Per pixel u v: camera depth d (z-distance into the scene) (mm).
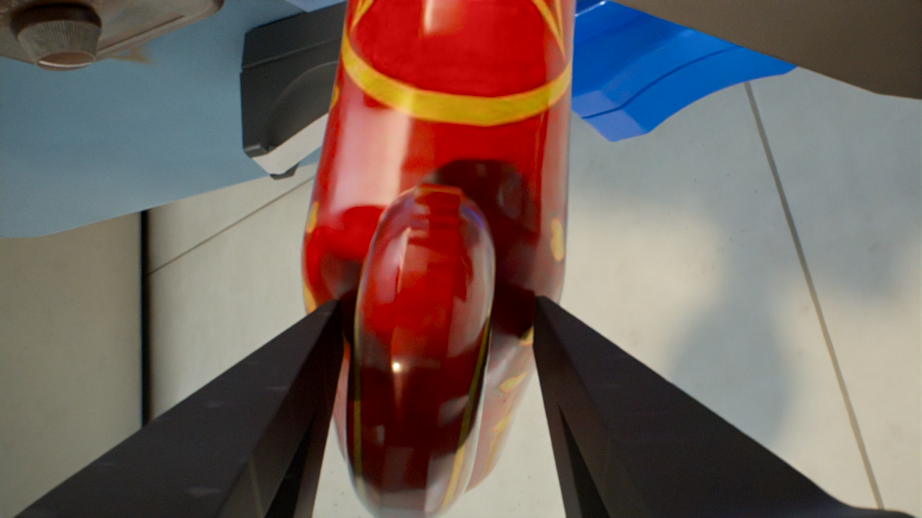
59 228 579
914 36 103
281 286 650
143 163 521
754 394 412
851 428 382
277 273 656
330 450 581
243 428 91
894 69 106
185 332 714
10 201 536
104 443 671
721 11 103
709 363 429
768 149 434
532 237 128
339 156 132
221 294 695
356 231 123
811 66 107
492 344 129
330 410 122
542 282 129
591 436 99
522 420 491
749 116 444
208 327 696
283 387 100
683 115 468
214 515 77
